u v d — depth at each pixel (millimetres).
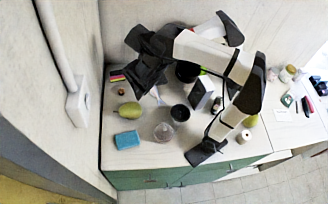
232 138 767
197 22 756
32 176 199
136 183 993
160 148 706
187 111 758
